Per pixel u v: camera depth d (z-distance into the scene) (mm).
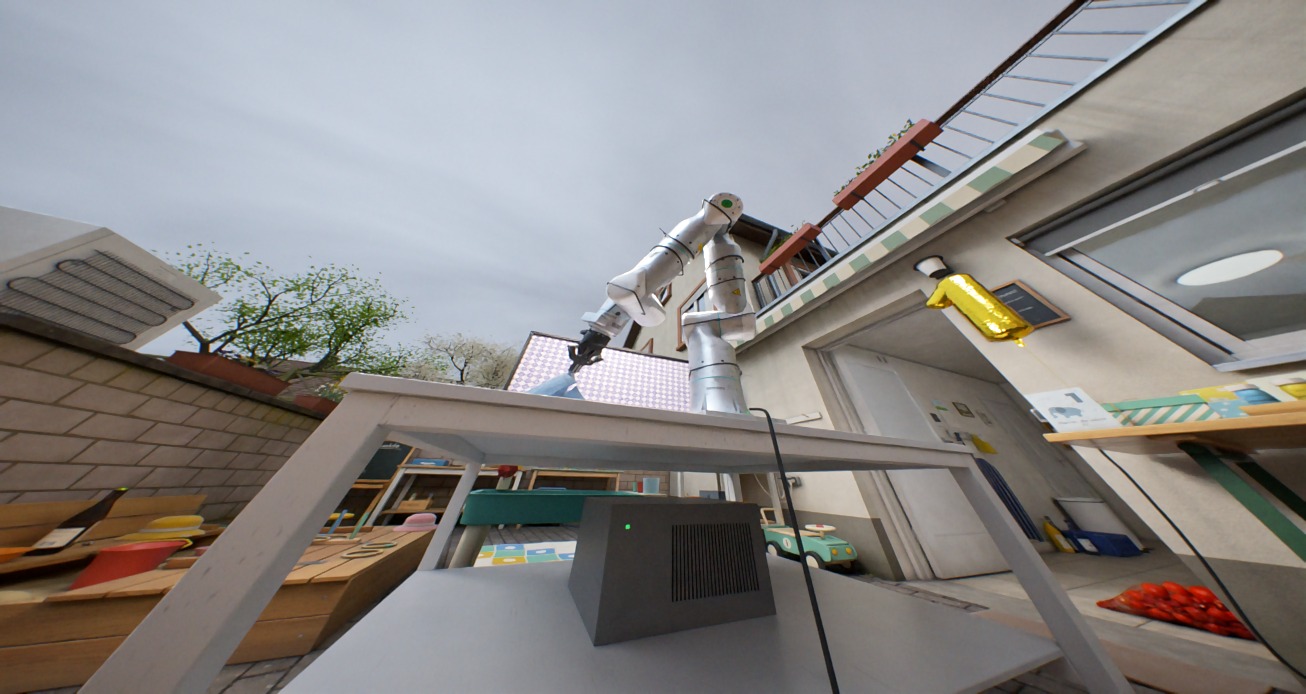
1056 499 2800
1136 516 3084
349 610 928
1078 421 747
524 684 401
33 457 1040
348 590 876
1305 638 721
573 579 742
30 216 1101
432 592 712
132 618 709
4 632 645
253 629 762
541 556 1788
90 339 1053
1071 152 1334
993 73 1923
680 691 395
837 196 2673
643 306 695
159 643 190
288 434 2064
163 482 1440
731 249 751
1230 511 840
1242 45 1053
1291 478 785
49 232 1092
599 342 783
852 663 466
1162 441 646
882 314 2099
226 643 210
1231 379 894
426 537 1547
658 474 4139
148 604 728
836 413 2180
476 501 1139
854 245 2358
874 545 1617
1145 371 1030
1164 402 708
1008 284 1429
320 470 269
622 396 1600
